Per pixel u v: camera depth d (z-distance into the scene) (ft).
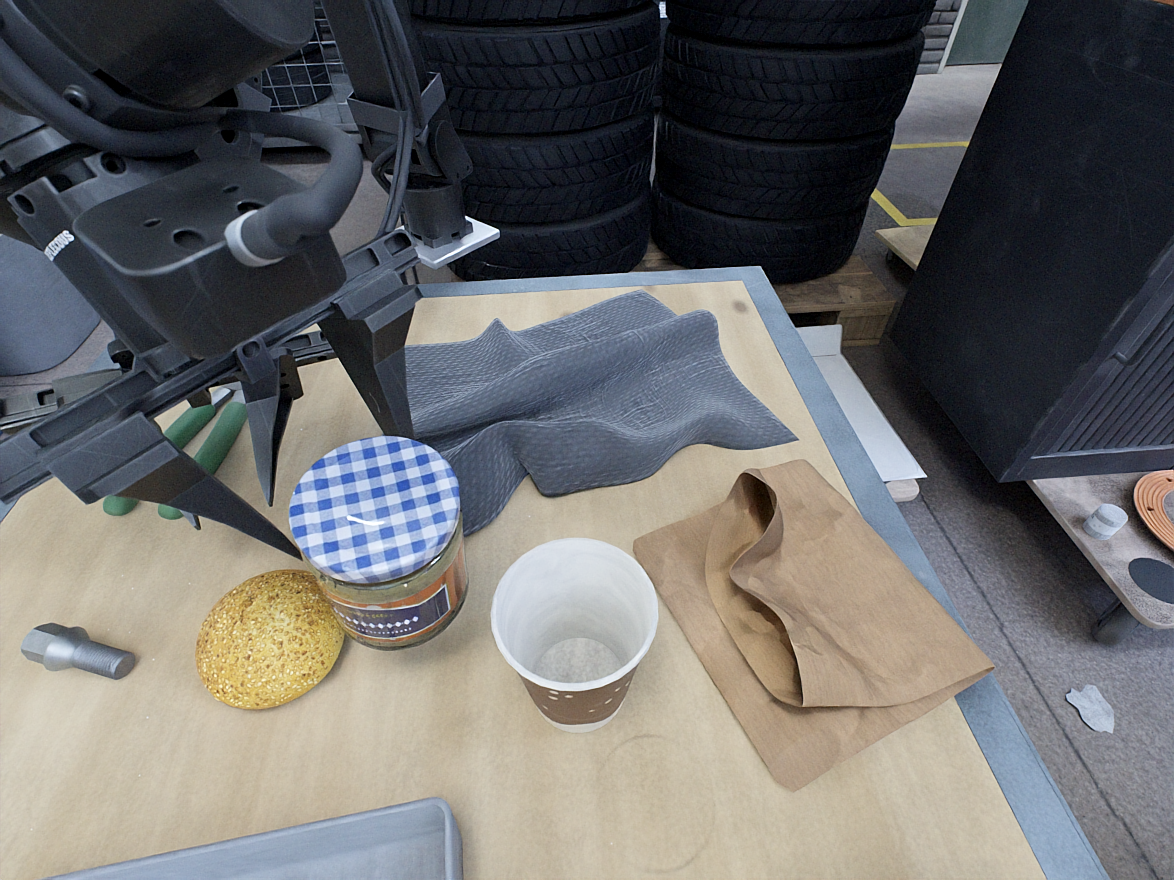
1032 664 3.365
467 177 4.573
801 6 3.887
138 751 0.940
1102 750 3.045
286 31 0.540
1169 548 3.292
